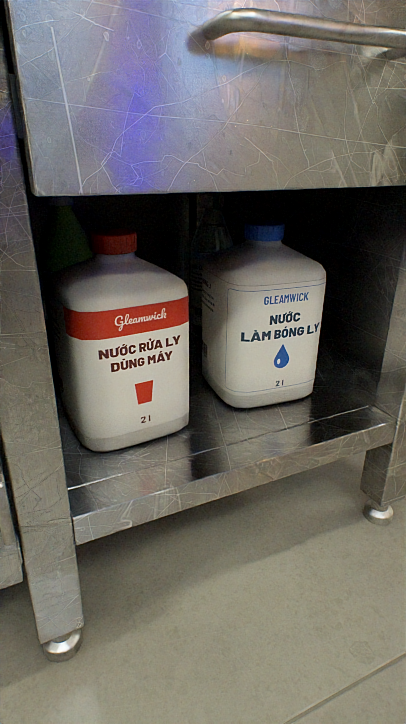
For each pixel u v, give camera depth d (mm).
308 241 643
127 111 269
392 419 528
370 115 340
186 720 394
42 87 247
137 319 420
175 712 400
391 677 429
